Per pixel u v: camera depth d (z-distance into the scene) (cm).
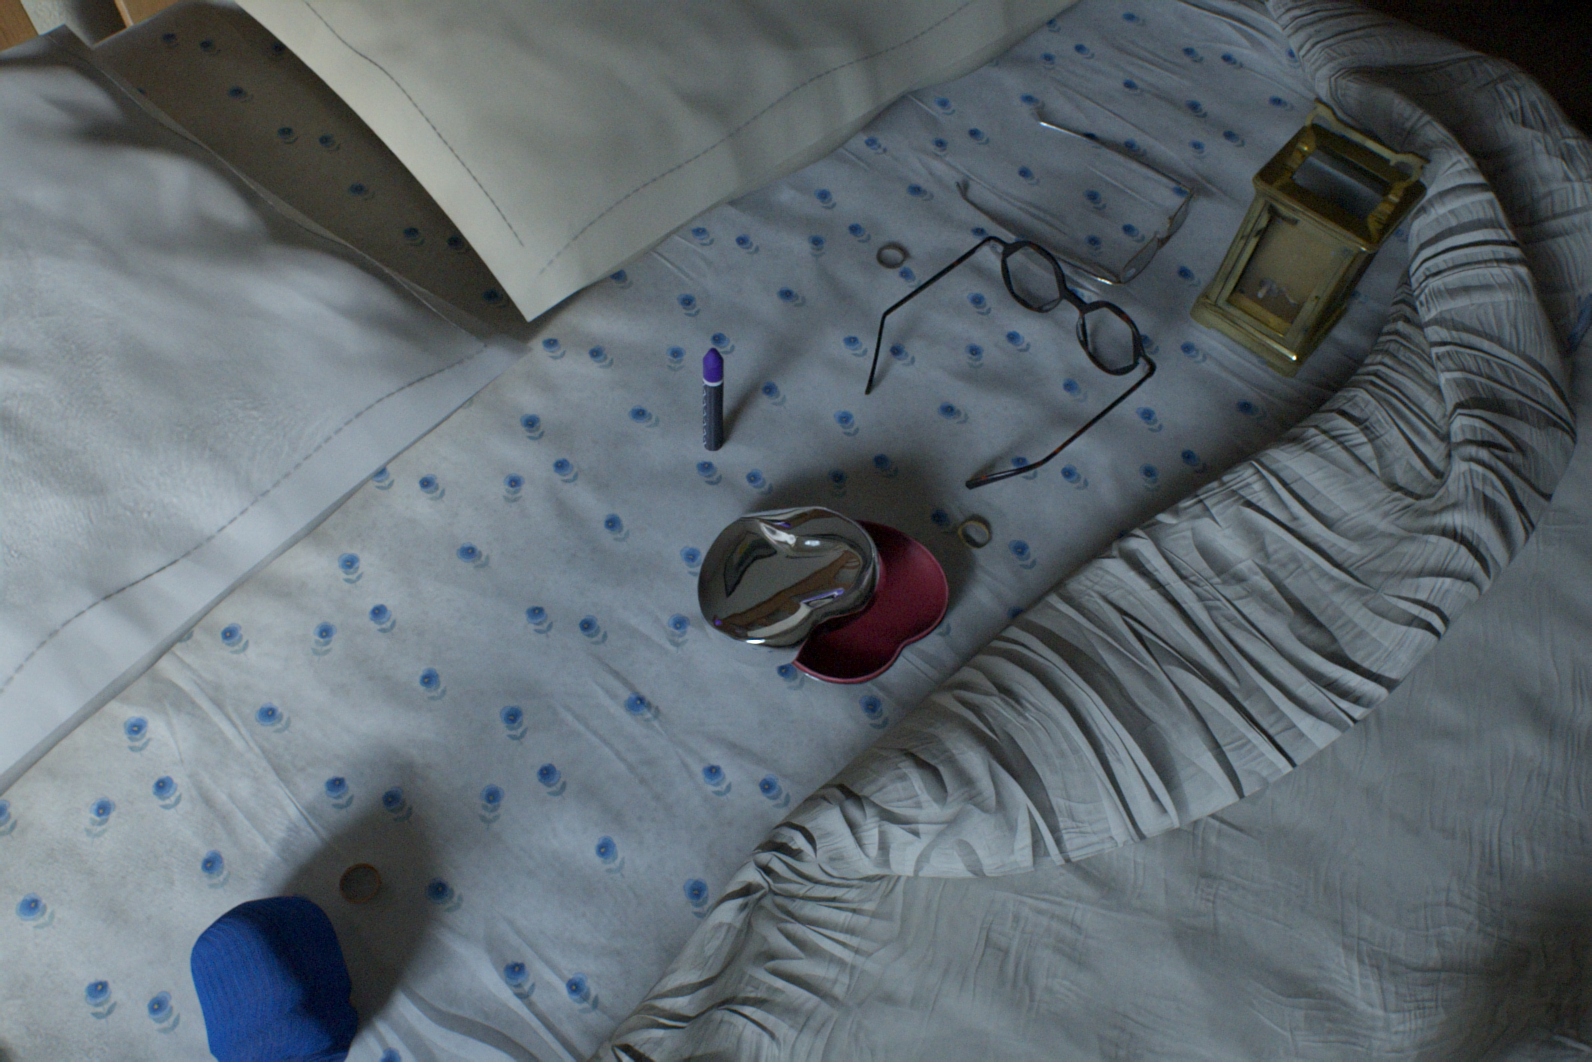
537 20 80.1
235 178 75.3
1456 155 80.6
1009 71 98.6
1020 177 92.6
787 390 81.3
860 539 70.2
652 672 70.6
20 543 59.7
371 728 68.0
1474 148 86.5
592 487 76.7
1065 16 102.5
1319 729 63.6
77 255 67.8
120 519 61.7
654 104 78.5
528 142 76.8
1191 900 63.8
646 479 77.2
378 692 69.0
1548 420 73.3
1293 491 70.2
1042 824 61.2
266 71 93.8
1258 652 66.3
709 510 76.3
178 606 63.3
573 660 70.7
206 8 96.7
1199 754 63.1
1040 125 95.6
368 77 81.5
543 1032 60.6
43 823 64.3
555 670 70.3
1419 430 73.2
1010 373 83.1
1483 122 87.5
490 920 63.1
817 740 69.0
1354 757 68.4
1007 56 99.5
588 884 64.3
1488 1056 56.2
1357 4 99.5
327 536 73.9
